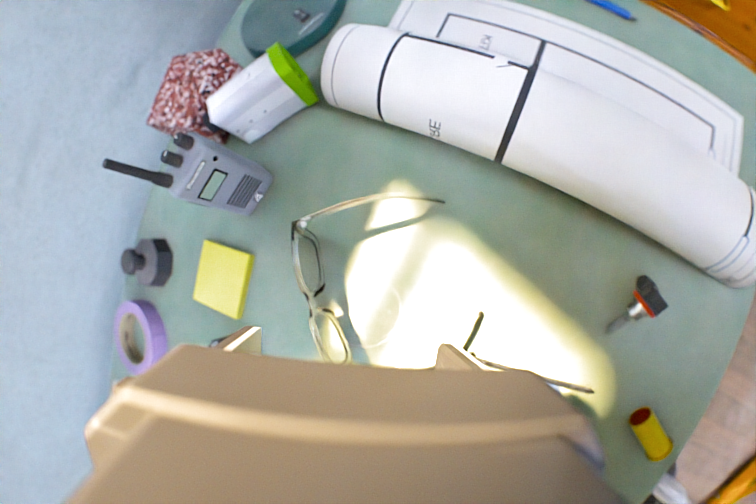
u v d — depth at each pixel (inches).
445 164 10.42
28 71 6.88
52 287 12.07
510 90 7.12
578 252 9.09
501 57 7.46
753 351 25.01
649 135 6.03
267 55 9.29
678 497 9.66
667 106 7.90
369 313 11.10
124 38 10.26
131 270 12.37
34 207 9.84
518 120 7.27
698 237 6.02
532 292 9.52
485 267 9.99
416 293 10.63
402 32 8.31
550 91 6.81
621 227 8.63
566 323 9.15
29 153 8.64
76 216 12.33
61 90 8.80
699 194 5.59
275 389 2.02
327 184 11.68
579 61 8.93
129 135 13.42
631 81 8.33
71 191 11.54
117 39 9.97
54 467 13.47
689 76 7.45
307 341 11.80
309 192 11.90
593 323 8.87
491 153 8.50
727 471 24.30
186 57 11.20
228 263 12.52
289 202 12.15
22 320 10.55
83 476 16.40
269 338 12.31
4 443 9.43
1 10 4.27
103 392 17.54
